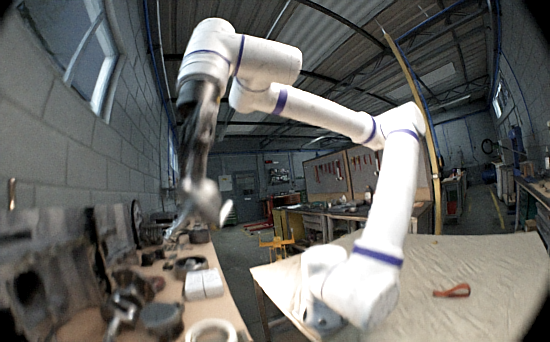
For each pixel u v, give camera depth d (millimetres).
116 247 493
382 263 310
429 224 1212
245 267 2522
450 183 2040
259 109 486
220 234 4893
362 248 368
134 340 160
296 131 6741
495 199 1652
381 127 562
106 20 439
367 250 351
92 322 146
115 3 392
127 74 894
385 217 373
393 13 1290
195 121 231
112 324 152
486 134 2891
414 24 1346
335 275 392
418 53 1964
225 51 271
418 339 197
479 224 1359
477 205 2007
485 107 2672
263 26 1761
